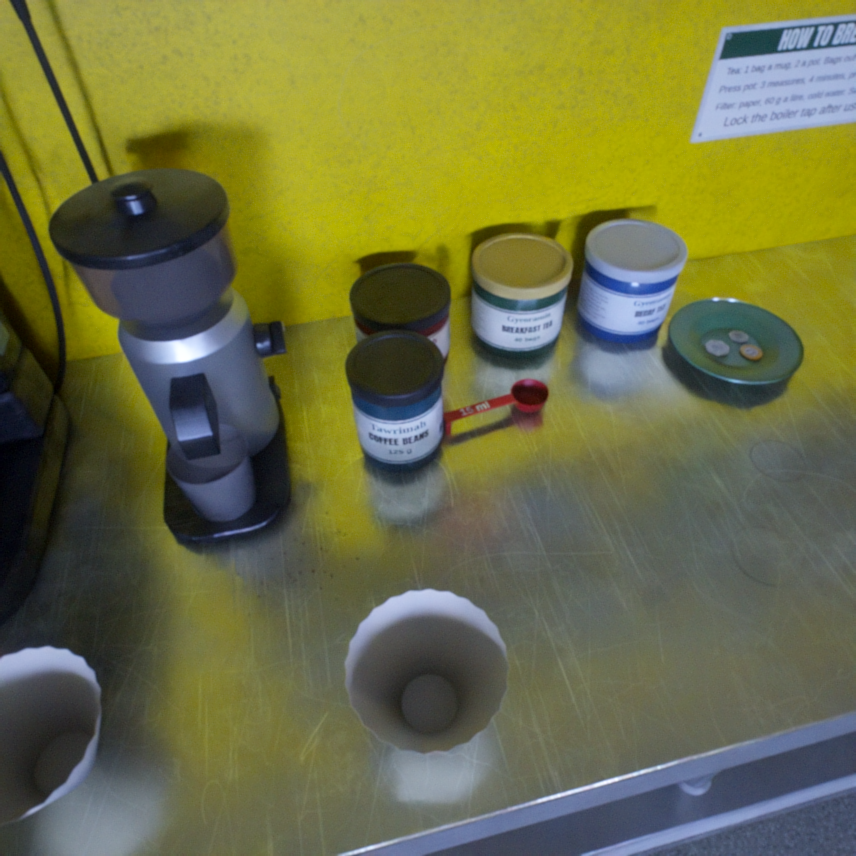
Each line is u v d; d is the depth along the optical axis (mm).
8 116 535
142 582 534
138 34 514
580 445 624
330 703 465
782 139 729
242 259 683
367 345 570
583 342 727
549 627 500
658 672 475
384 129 617
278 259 693
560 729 449
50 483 582
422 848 452
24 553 516
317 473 608
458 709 456
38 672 430
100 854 404
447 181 672
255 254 683
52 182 582
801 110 705
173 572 540
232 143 593
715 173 742
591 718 454
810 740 505
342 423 651
